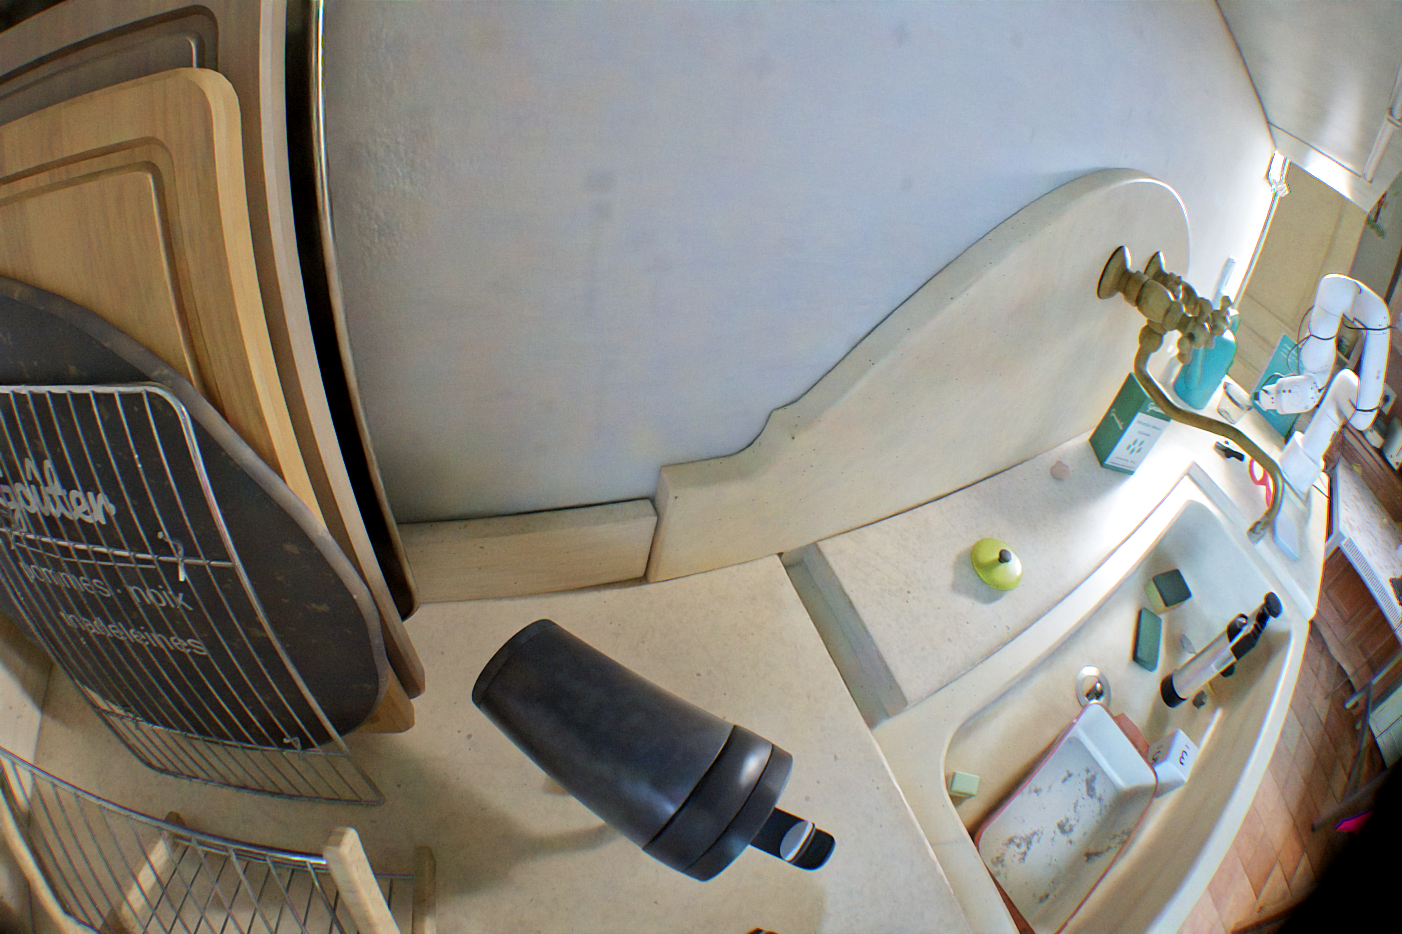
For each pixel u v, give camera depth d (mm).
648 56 211
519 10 186
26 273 100
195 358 141
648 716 206
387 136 198
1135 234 359
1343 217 589
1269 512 195
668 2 199
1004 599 360
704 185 252
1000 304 330
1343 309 291
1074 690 373
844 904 162
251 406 151
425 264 234
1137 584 487
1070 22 247
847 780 246
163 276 125
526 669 225
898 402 351
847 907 159
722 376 325
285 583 167
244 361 145
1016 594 363
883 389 335
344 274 224
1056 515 445
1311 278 806
